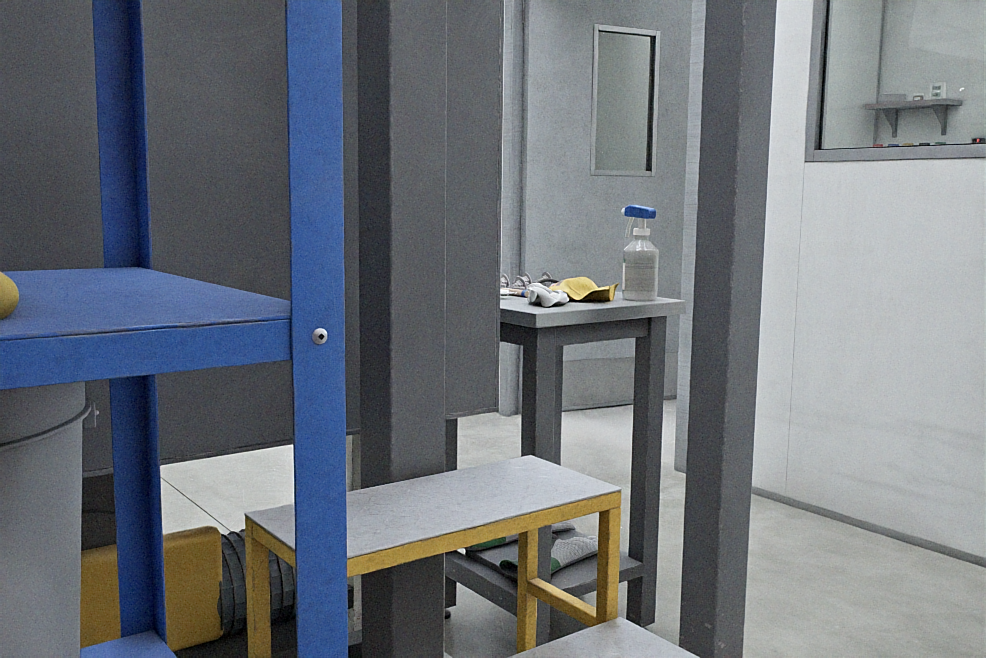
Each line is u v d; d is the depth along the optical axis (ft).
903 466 9.241
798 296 10.067
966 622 7.532
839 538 9.370
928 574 8.492
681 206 15.221
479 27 5.608
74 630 2.314
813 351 9.967
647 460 6.963
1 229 4.194
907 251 9.045
